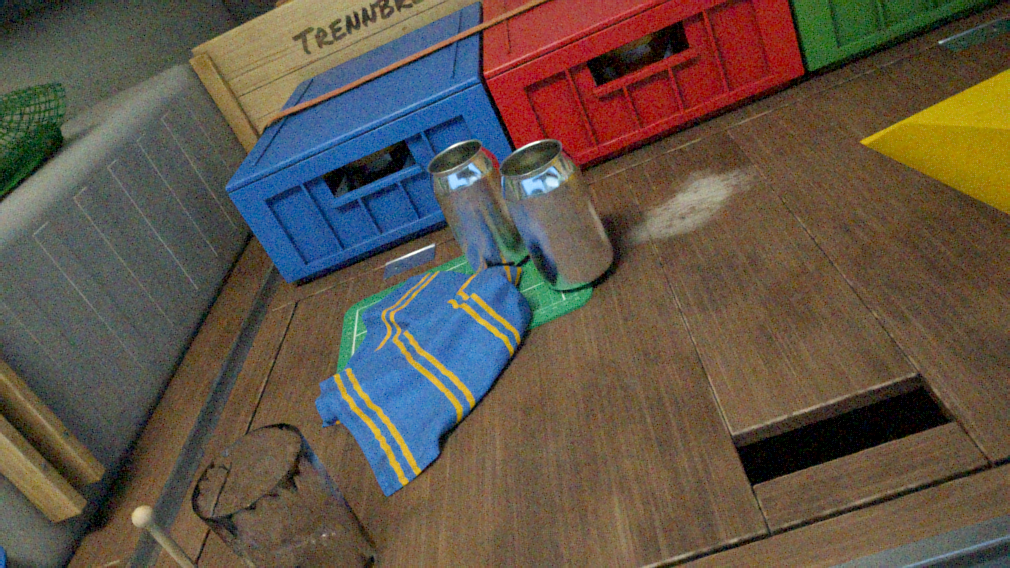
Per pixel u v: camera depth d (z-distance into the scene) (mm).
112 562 605
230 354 830
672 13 752
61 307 725
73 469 648
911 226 541
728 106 813
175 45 1614
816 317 505
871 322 481
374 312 721
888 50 780
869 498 383
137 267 853
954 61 707
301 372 732
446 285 731
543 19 860
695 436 464
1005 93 626
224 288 1005
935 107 653
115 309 794
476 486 507
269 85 1182
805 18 757
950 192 553
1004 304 448
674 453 460
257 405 720
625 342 567
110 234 829
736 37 773
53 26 1248
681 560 401
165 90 1063
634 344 560
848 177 623
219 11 1891
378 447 583
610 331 585
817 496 396
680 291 590
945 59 717
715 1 747
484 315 620
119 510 664
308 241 875
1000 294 456
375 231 871
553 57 770
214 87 1164
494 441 536
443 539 480
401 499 526
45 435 629
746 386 480
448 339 615
